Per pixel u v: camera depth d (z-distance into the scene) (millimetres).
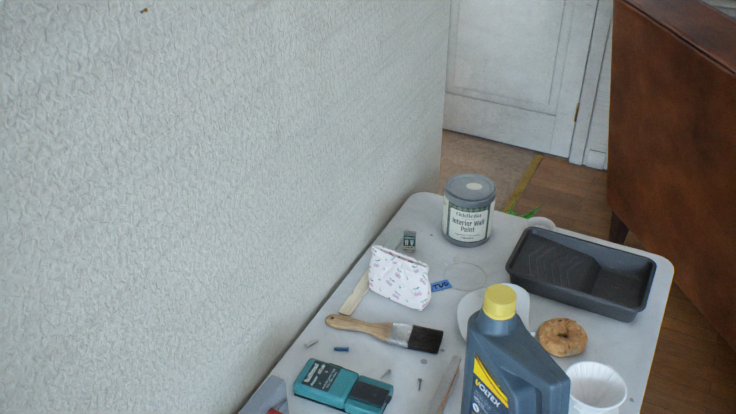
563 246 1514
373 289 1445
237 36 956
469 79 3234
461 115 3349
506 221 1635
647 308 1406
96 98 761
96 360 872
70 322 815
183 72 877
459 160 3227
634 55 2102
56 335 800
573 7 2857
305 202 1266
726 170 1816
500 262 1520
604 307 1369
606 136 3073
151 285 931
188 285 1007
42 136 710
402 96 1549
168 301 974
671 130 2019
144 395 982
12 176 690
